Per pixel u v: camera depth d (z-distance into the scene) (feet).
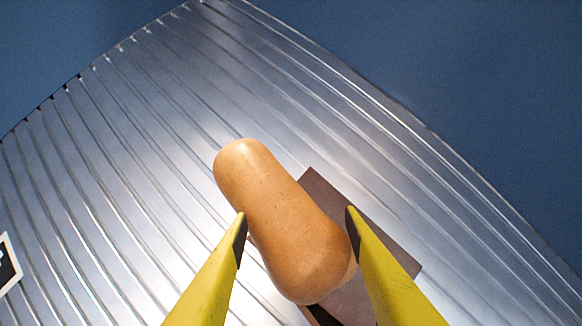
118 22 1.479
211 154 1.318
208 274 0.332
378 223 1.237
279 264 0.469
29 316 0.936
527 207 1.215
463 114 1.202
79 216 1.149
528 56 0.770
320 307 1.052
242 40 1.632
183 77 1.495
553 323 1.055
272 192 0.532
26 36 1.062
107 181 1.229
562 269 1.174
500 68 0.894
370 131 1.423
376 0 1.108
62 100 1.403
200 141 1.342
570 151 0.846
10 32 0.979
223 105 1.430
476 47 0.916
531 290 1.127
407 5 1.015
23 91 1.236
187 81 1.484
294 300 0.470
